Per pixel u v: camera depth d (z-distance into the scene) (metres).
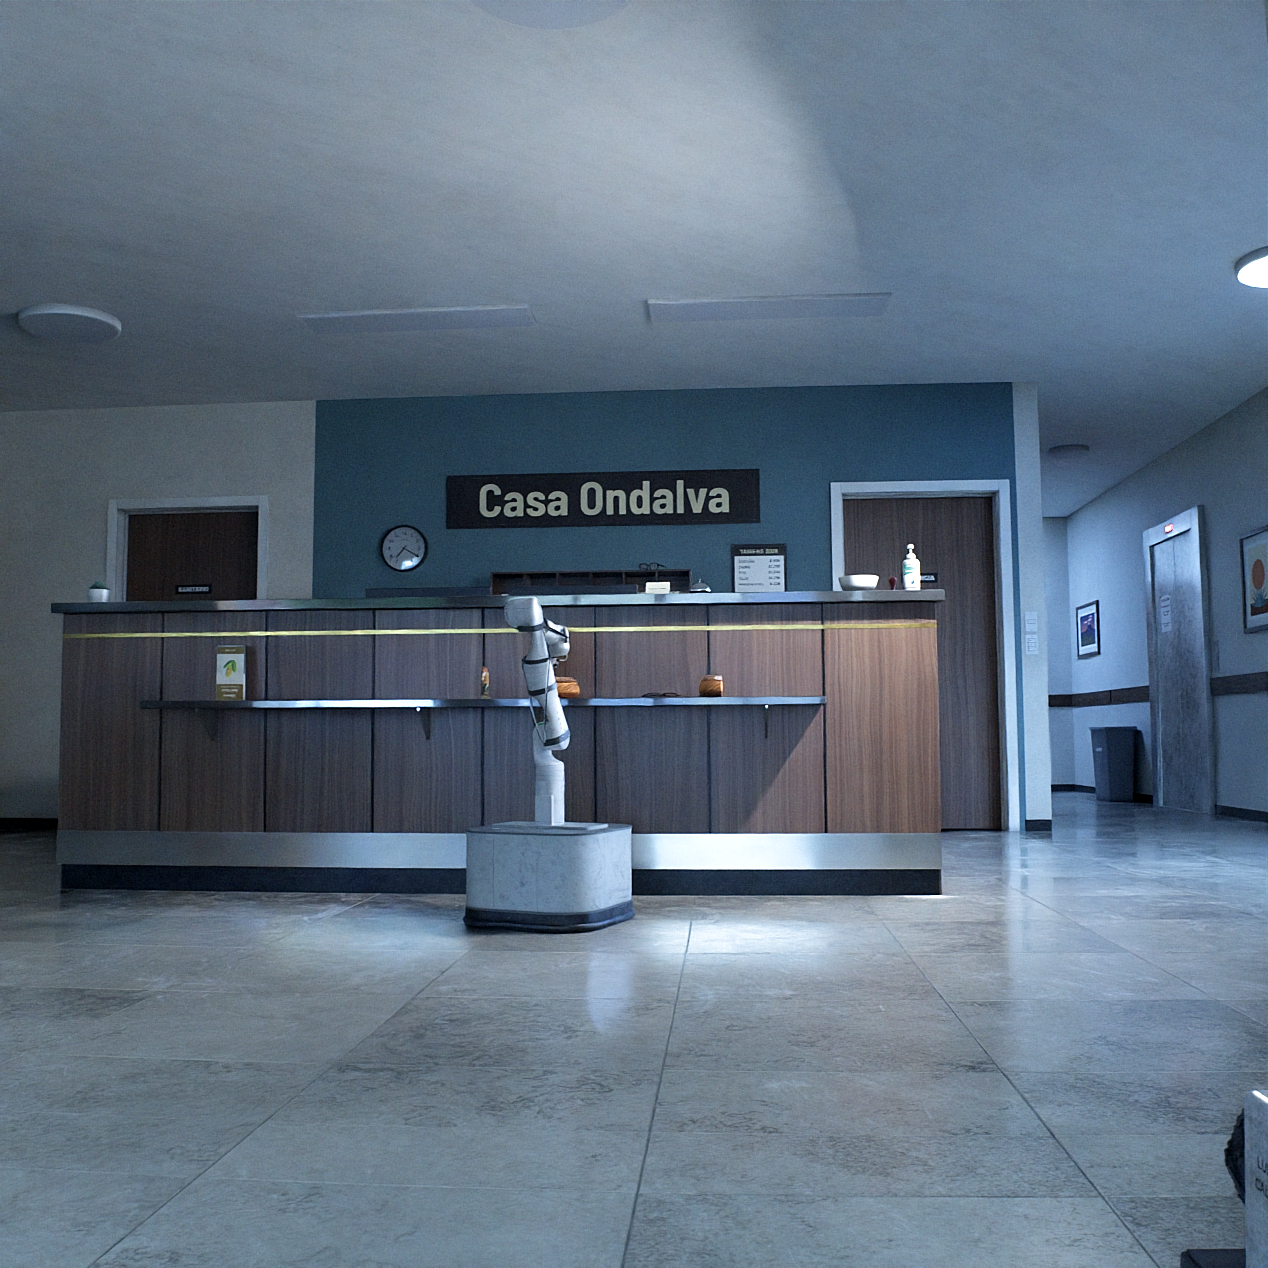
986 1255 1.393
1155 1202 1.537
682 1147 1.787
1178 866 5.380
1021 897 4.459
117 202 4.956
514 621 3.922
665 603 4.638
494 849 3.849
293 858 4.717
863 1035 2.448
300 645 4.786
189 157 4.578
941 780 7.597
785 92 4.155
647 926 3.880
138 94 4.106
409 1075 2.176
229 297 6.081
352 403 7.970
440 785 4.699
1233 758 8.340
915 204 5.056
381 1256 1.405
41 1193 1.583
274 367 7.264
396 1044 2.397
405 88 4.110
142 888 4.788
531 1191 1.614
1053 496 11.404
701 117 4.329
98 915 4.101
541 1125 1.893
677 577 7.704
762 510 7.706
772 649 4.643
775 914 4.116
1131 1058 2.233
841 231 5.336
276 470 7.974
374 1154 1.757
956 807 7.577
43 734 7.955
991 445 7.628
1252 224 5.215
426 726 4.673
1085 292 6.070
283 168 4.688
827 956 3.329
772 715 4.623
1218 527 8.557
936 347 6.964
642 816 4.630
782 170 4.748
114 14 3.630
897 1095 2.034
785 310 6.279
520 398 7.885
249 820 4.746
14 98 4.103
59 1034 2.450
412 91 4.131
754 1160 1.728
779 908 4.257
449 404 7.919
